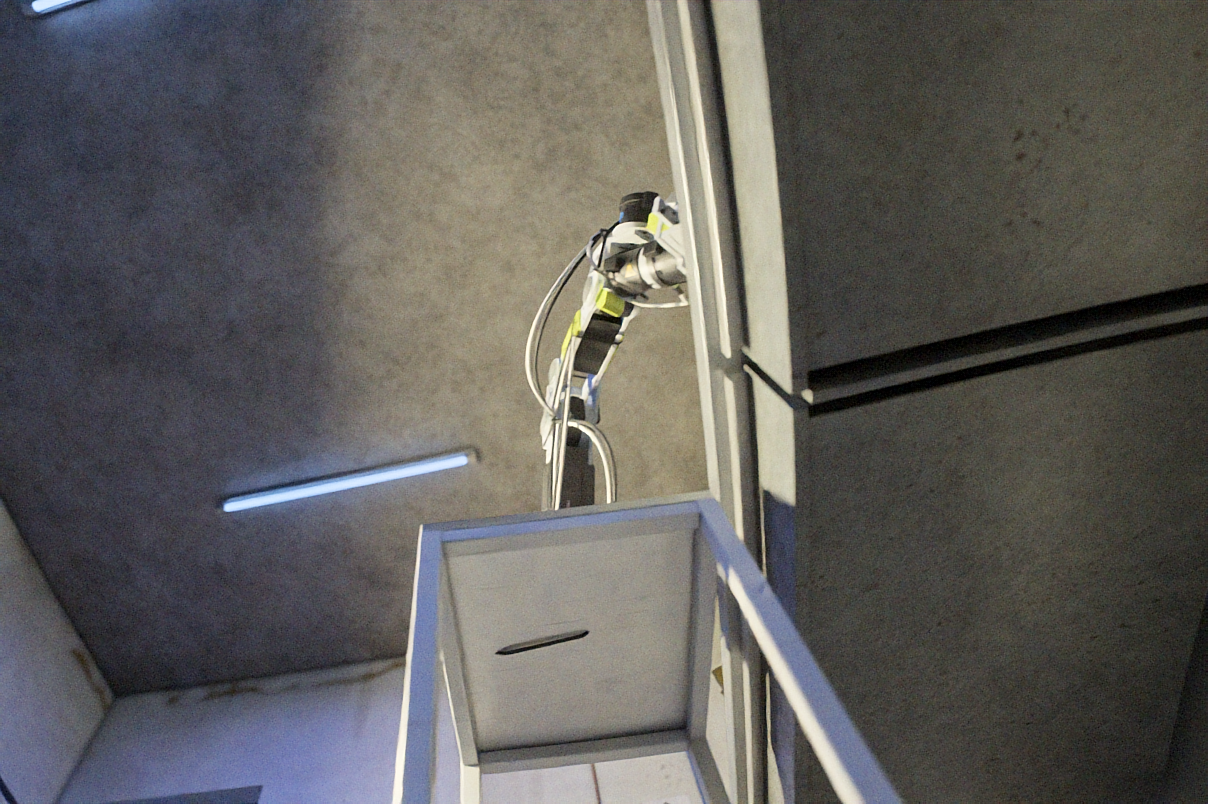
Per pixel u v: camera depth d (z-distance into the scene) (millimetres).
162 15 2392
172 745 3235
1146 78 519
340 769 2915
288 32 2426
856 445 644
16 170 2590
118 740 3333
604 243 940
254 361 2906
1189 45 510
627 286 888
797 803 837
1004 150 539
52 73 2458
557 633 827
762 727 937
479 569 789
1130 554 699
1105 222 562
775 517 726
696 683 832
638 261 879
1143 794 845
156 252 2726
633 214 905
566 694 866
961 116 529
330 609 3400
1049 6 498
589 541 748
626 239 911
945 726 797
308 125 2553
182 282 2775
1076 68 515
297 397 2969
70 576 3334
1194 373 618
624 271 891
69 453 3069
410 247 2733
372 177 2630
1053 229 564
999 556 698
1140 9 500
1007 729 801
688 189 672
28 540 3253
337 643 3485
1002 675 765
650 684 862
